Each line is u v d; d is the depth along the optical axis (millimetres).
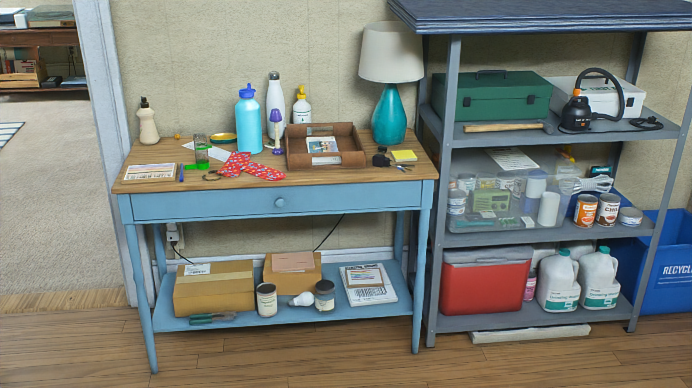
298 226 2650
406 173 2080
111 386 2283
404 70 2126
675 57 2504
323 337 2536
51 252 3119
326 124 2344
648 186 2766
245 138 2194
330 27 2292
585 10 1894
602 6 1960
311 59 2336
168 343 2499
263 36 2278
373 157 2119
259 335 2546
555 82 2357
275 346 2485
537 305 2571
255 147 2217
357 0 2260
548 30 1856
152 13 2197
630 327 2556
